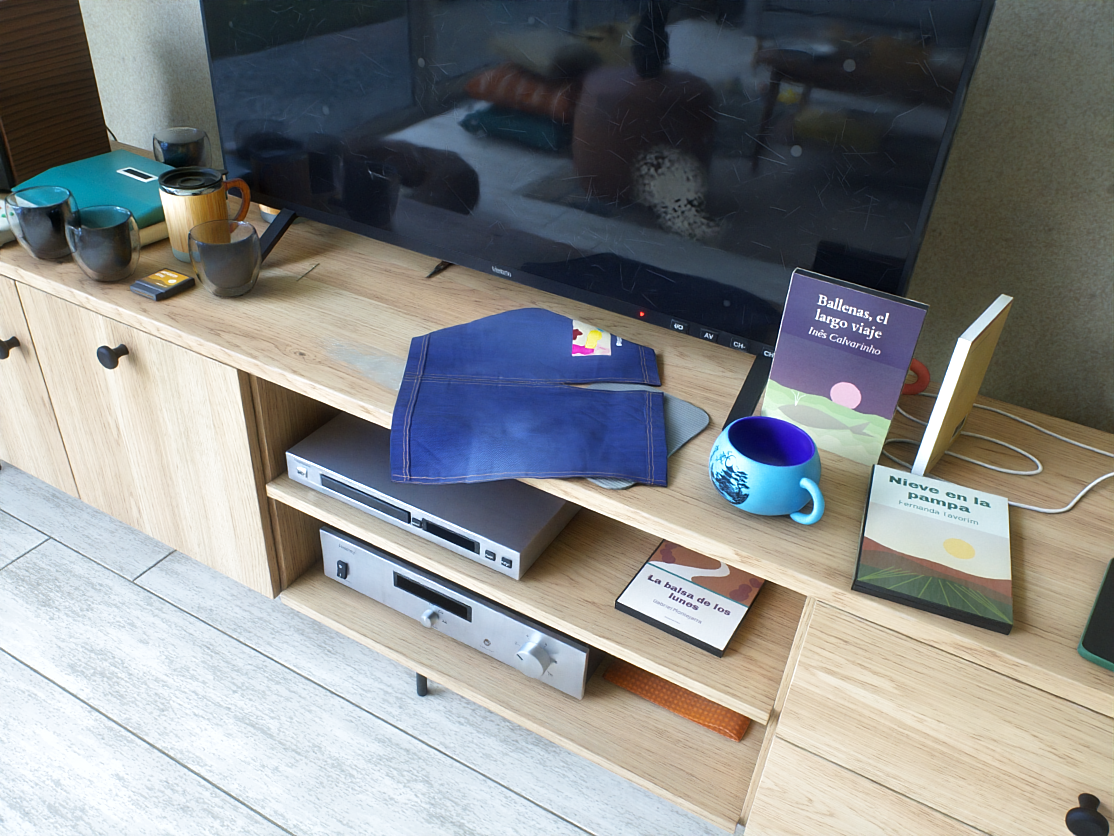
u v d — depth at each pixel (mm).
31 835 1168
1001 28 1026
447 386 1060
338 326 1168
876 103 864
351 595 1332
